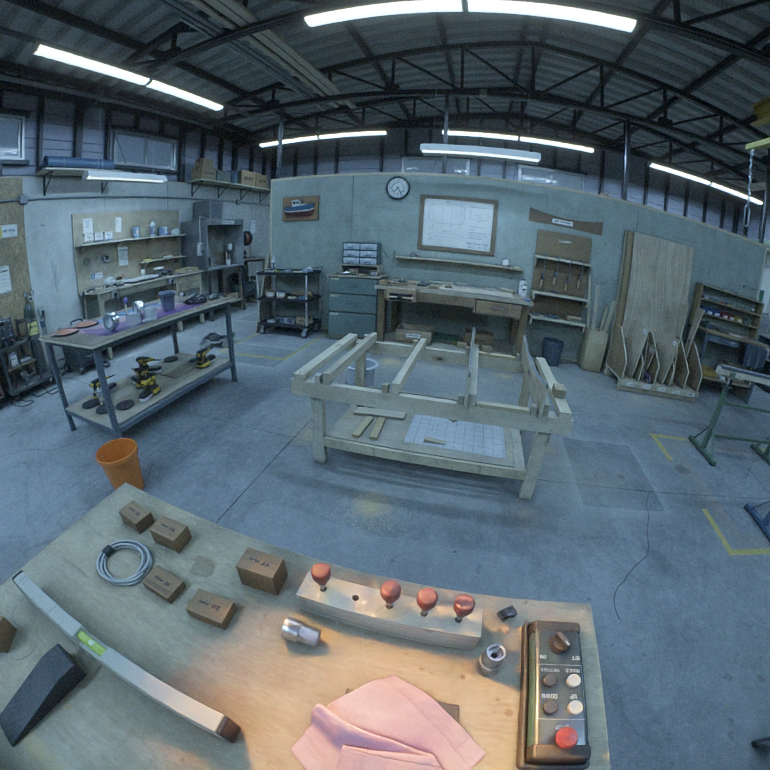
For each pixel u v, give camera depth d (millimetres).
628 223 3413
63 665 225
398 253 4323
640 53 2314
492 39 2977
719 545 1334
